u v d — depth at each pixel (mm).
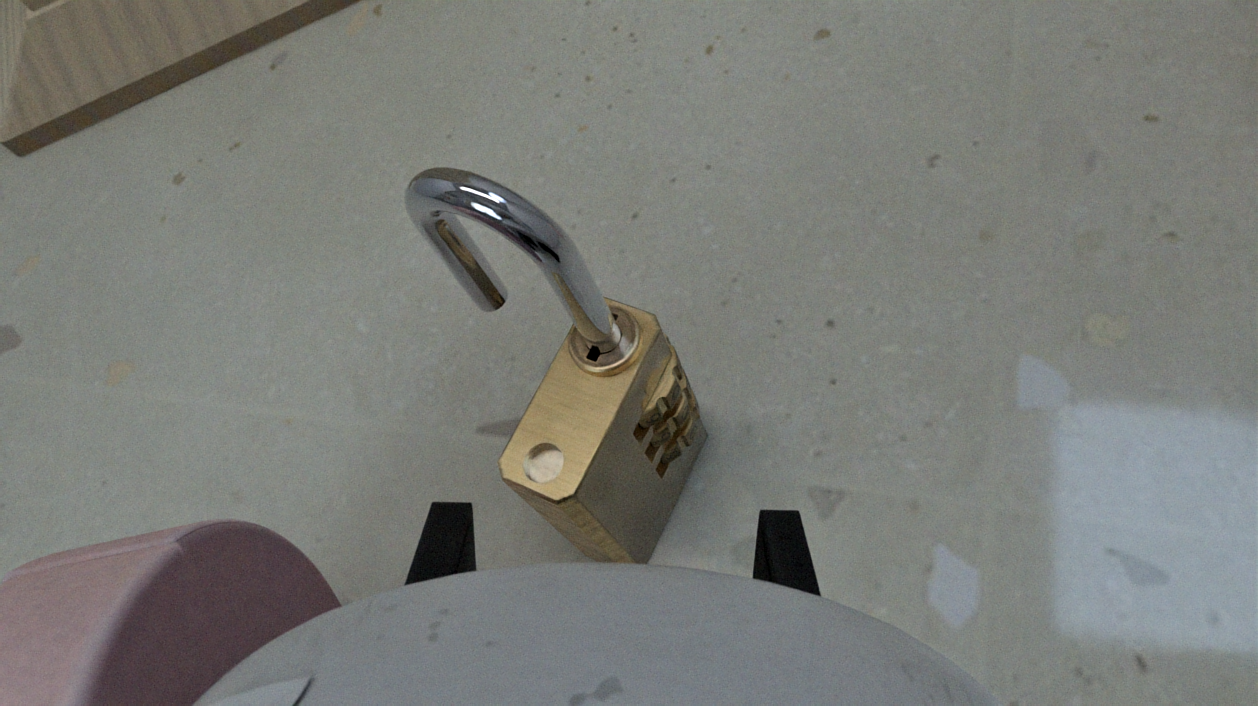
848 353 167
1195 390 151
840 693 60
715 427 167
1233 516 142
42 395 204
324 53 232
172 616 112
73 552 121
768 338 172
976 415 158
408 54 226
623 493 137
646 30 212
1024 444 154
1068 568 144
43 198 232
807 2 205
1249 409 148
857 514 155
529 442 127
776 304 175
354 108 222
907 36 195
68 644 101
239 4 233
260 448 186
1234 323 155
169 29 234
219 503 183
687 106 200
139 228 220
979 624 144
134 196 225
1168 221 165
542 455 128
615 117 203
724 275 180
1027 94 183
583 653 60
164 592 112
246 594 127
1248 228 161
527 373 180
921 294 169
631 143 199
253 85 233
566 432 126
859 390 164
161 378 199
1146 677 136
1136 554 143
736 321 175
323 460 182
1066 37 186
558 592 66
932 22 195
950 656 142
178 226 218
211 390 195
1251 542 140
